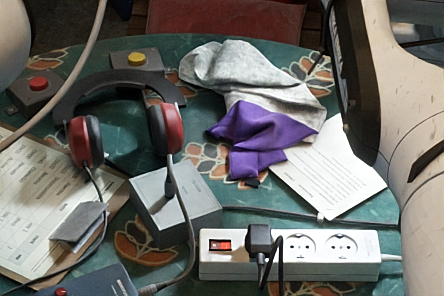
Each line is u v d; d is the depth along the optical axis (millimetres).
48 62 1591
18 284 1293
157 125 1393
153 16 2128
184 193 1350
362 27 681
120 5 2828
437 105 611
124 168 1428
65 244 1317
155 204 1336
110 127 1494
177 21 2087
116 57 1564
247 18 2093
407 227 585
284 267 1283
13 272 1299
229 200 1400
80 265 1316
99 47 1620
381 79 643
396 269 1324
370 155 647
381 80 642
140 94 1546
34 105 1482
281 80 1528
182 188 1357
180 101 1467
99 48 1618
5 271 1299
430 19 772
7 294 1282
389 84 637
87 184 1409
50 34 2808
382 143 635
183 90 1555
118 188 1406
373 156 646
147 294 1251
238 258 1278
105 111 1518
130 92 1549
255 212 1386
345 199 1397
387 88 636
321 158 1453
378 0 703
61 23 2843
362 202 1404
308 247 1301
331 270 1288
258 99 1502
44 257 1316
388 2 759
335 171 1435
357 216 1386
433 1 754
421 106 616
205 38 1643
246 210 1388
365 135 640
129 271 1311
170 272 1311
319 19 2180
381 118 632
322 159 1451
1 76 830
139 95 1544
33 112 1490
